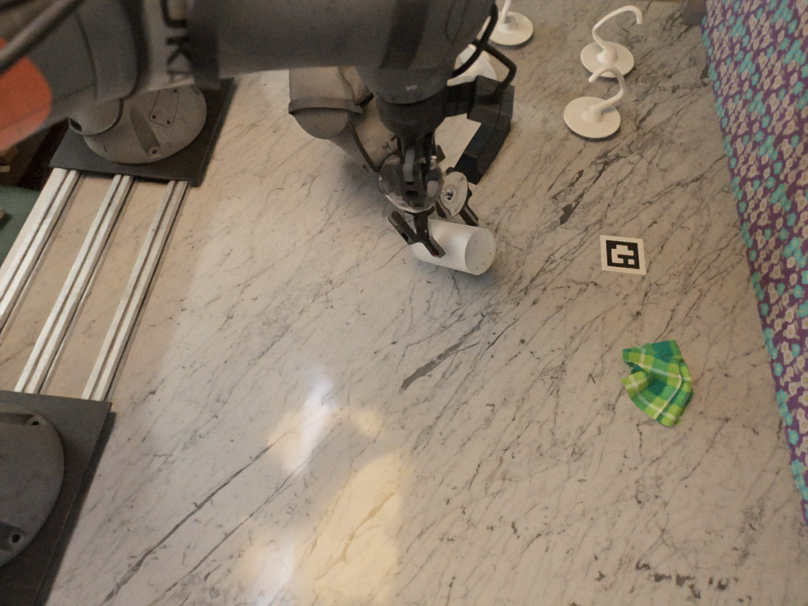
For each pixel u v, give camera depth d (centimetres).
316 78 77.7
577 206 106.7
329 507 80.8
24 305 96.3
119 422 86.7
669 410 86.2
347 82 79.5
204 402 88.2
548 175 110.3
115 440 85.4
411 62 40.3
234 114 118.0
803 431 82.1
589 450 84.8
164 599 75.3
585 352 92.4
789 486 82.5
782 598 75.7
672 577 76.7
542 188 108.8
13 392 85.2
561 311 96.0
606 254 101.5
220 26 33.1
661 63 125.6
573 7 135.0
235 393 88.9
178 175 105.4
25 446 75.2
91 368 90.9
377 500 81.3
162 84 35.2
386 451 84.6
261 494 81.6
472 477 82.8
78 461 80.3
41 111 29.5
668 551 78.2
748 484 82.6
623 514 80.5
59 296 93.7
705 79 123.1
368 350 92.5
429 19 38.2
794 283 87.5
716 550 78.3
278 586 76.0
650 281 98.9
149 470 83.3
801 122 90.2
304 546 78.4
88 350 92.4
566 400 88.5
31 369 87.7
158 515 80.3
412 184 60.3
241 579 76.4
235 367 91.0
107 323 94.7
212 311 95.9
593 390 89.3
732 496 81.7
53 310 92.5
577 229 104.2
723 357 92.0
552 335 93.8
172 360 91.6
